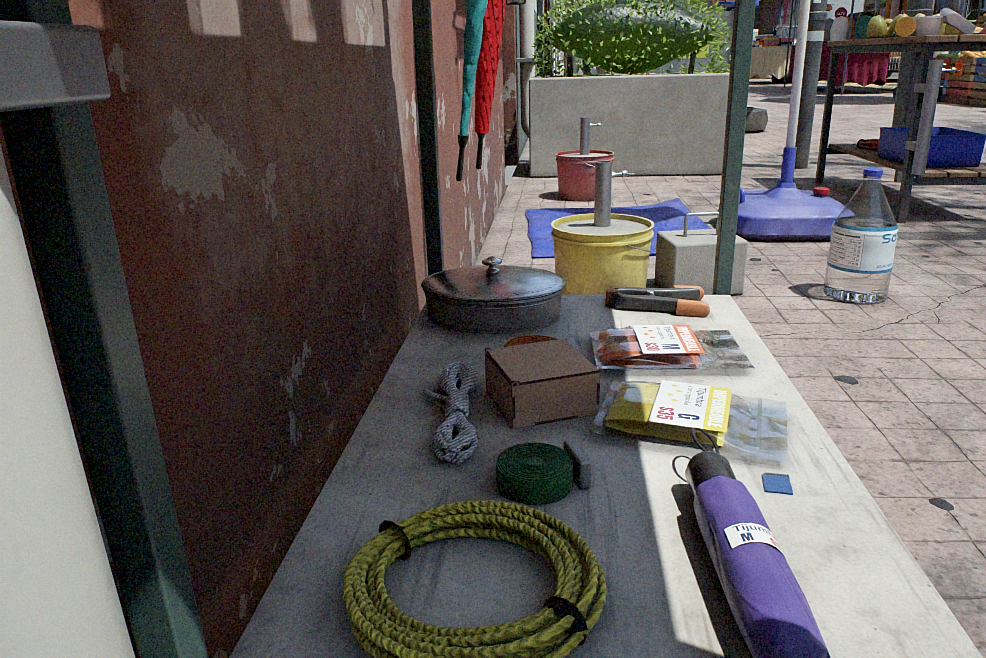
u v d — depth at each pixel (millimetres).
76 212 291
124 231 446
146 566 352
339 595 529
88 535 250
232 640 596
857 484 642
